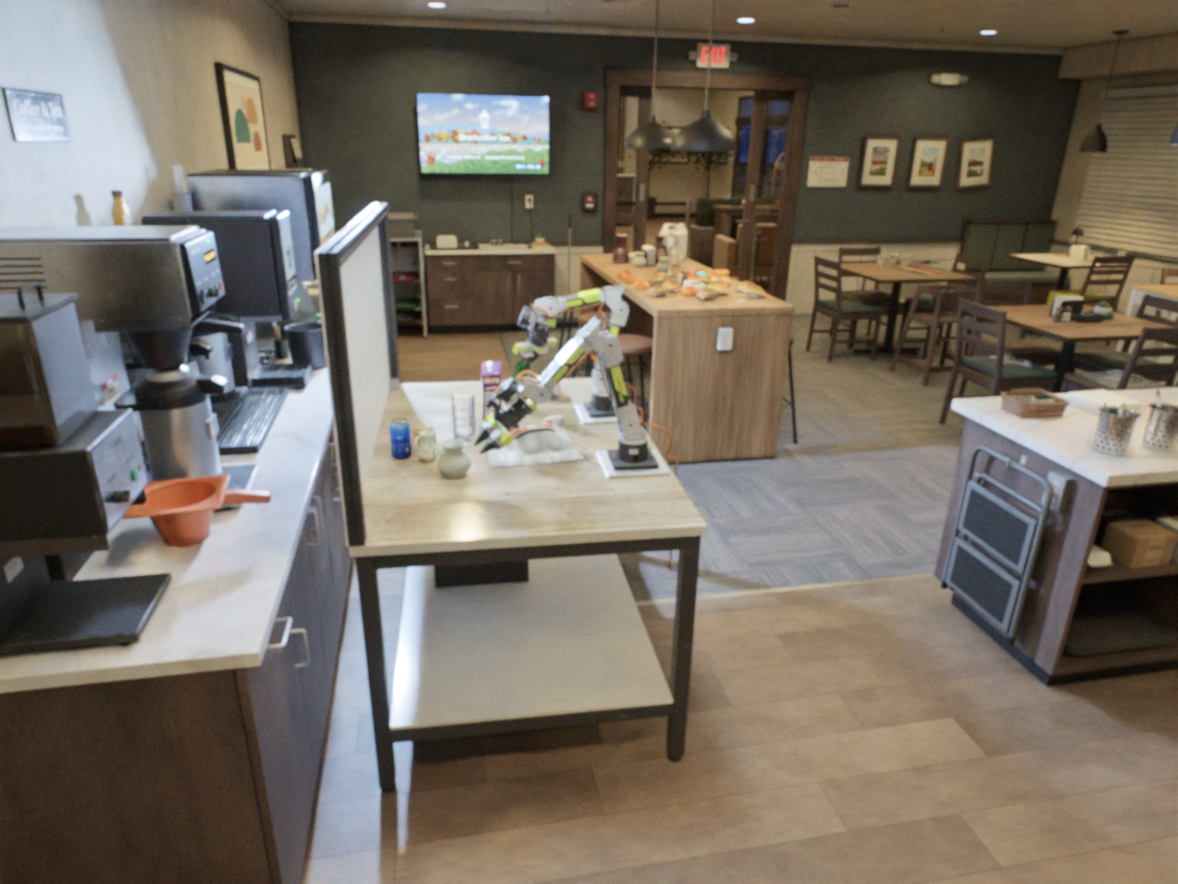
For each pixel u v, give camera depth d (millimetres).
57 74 2327
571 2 5939
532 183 7559
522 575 2869
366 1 6090
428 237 7548
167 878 1601
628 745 2435
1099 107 8087
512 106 7156
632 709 2272
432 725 2181
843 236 8389
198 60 3857
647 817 2176
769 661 2842
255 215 2729
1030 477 2671
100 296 1758
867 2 5760
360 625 3010
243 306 2809
